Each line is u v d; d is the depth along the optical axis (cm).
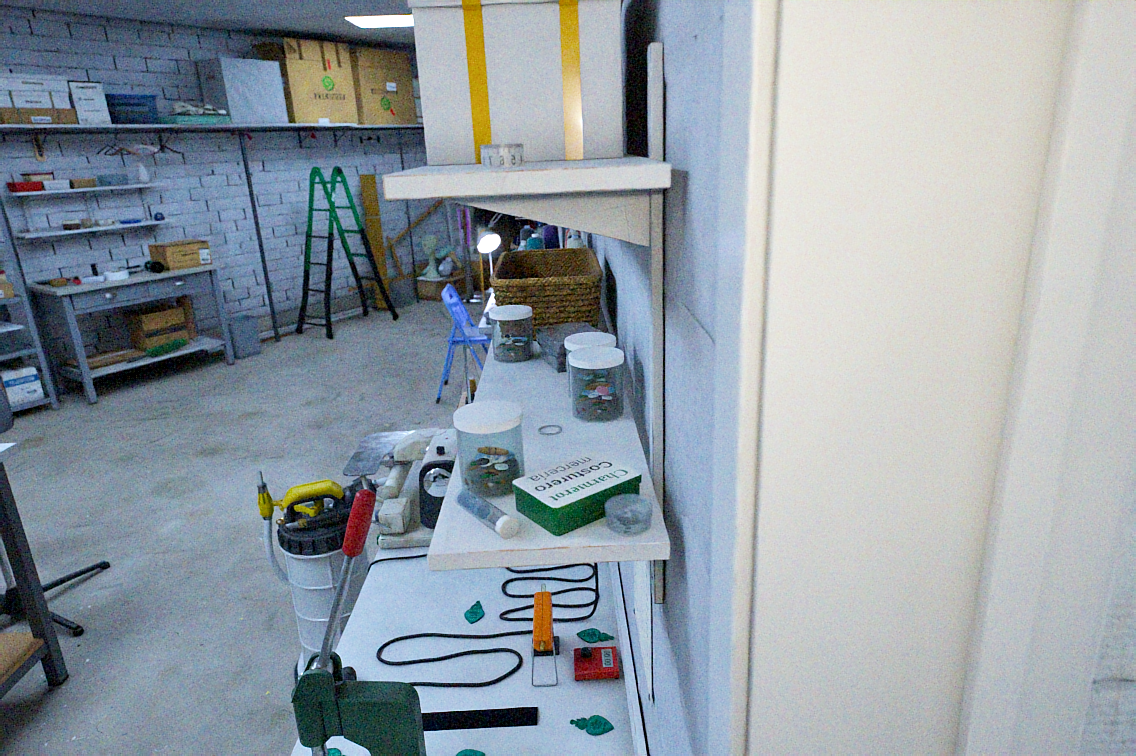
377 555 184.4
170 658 273.5
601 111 73.2
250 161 695.8
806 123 34.4
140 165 605.6
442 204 912.0
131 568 333.9
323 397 549.0
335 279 794.7
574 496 70.7
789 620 43.1
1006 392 38.9
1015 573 41.0
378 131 814.7
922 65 33.7
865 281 36.8
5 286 512.9
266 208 716.0
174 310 614.6
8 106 509.6
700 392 57.2
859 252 36.3
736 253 38.4
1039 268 35.9
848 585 42.4
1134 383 38.9
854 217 35.8
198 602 306.3
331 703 105.2
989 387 38.8
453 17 70.7
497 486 77.8
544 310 134.6
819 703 45.0
